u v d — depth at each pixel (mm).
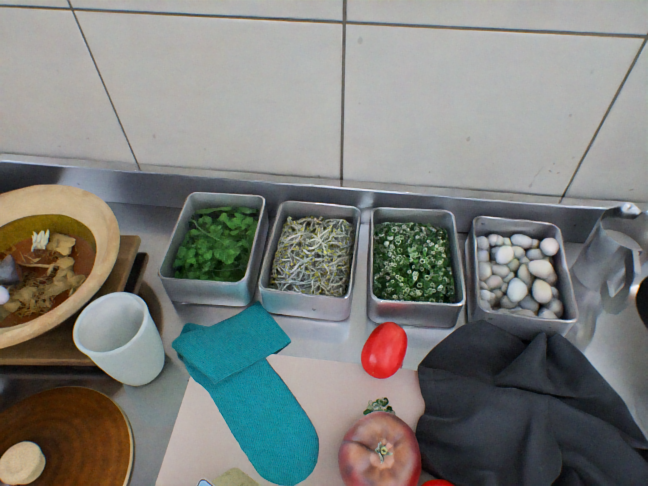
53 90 600
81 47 547
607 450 469
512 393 478
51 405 498
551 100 525
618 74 493
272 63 532
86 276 564
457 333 562
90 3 504
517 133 563
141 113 610
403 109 557
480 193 623
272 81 549
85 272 568
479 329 550
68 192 592
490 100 534
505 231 630
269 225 683
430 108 552
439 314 546
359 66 522
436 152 600
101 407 501
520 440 468
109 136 649
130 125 628
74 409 494
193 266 605
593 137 556
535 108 535
